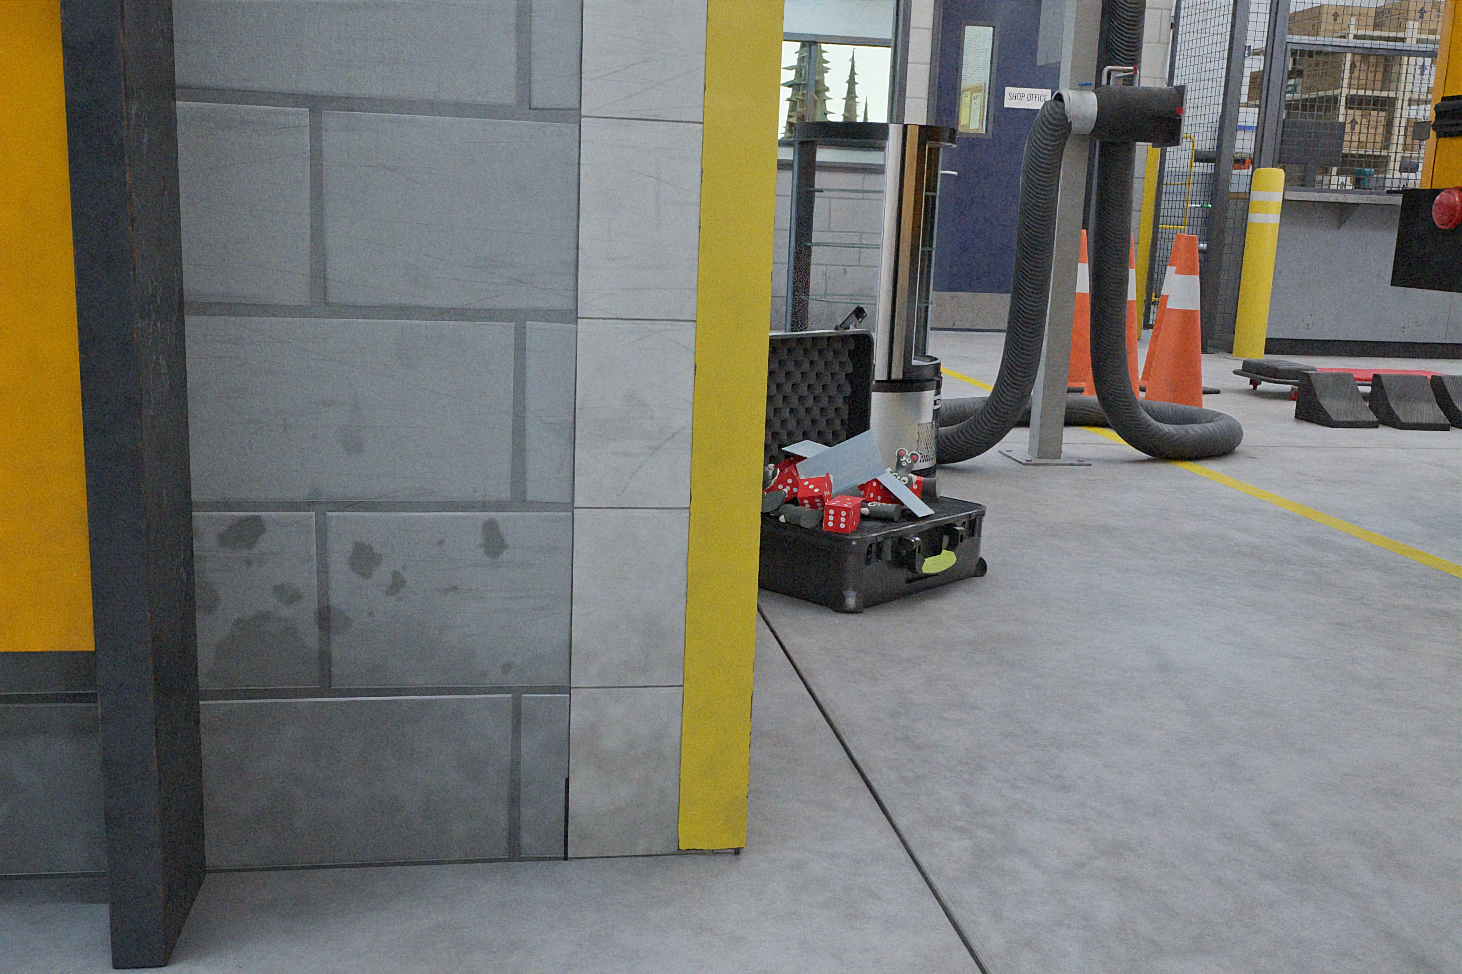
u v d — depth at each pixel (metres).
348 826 1.518
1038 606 2.681
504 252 1.420
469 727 1.517
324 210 1.384
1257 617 2.667
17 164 1.201
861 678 2.224
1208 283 8.129
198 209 1.364
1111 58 4.087
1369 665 2.399
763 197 1.445
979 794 1.795
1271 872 1.611
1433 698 2.242
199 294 1.380
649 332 1.459
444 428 1.447
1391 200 7.970
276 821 1.504
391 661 1.488
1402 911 1.531
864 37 12.030
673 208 1.436
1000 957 1.401
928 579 2.753
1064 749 1.960
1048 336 4.218
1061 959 1.402
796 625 2.493
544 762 1.540
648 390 1.471
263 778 1.492
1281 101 8.030
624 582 1.511
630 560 1.507
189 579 1.405
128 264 1.186
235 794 1.491
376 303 1.410
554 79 1.392
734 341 1.471
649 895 1.497
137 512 1.229
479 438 1.455
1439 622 2.685
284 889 1.478
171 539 1.327
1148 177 8.764
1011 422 4.038
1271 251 7.768
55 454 1.256
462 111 1.386
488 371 1.442
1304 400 5.464
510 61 1.383
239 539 1.436
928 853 1.623
